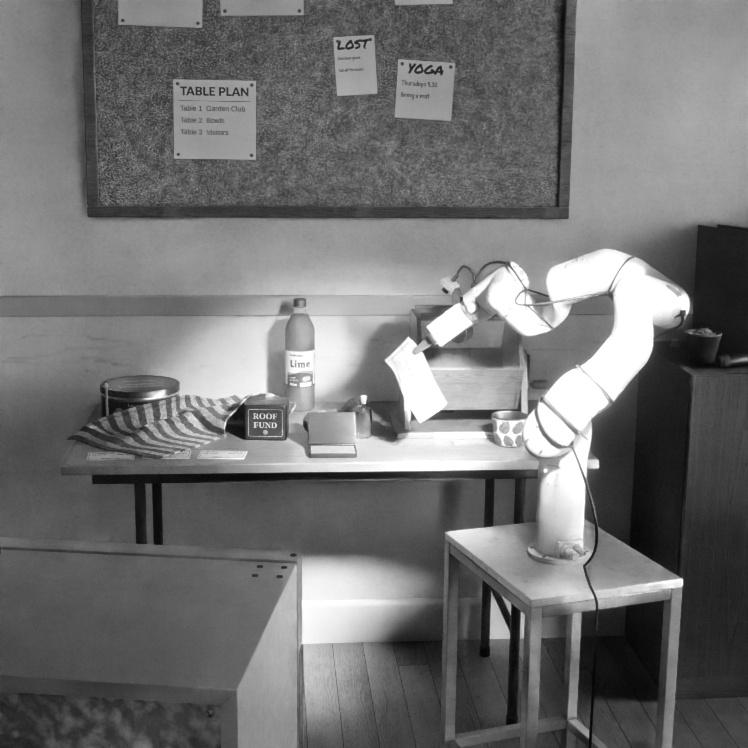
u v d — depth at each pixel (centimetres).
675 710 321.7
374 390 348.2
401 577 359.7
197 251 336.7
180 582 171.9
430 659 350.3
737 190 345.2
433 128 333.8
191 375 343.2
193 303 337.5
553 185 339.4
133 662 147.1
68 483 346.4
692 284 349.5
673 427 320.2
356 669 343.6
